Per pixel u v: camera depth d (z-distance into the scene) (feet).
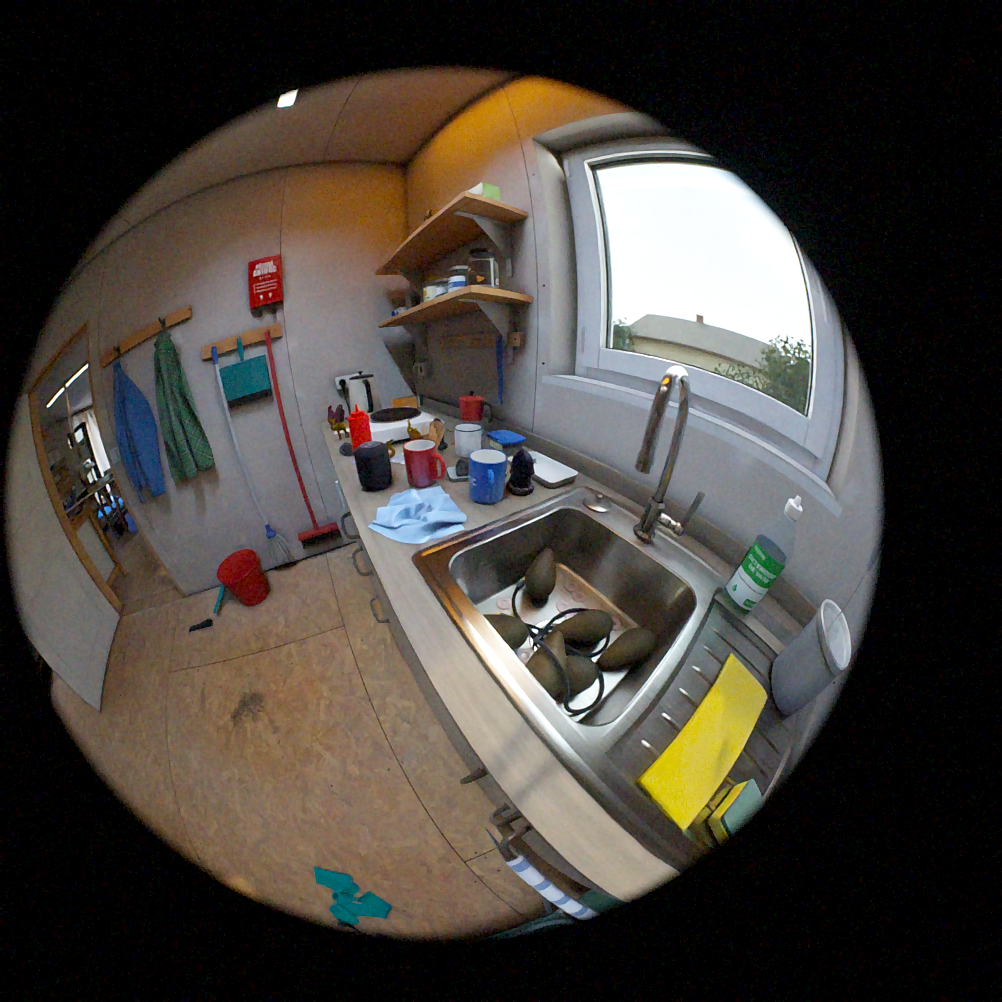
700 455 1.219
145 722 1.392
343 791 1.798
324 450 4.673
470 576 1.557
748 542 0.962
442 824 1.499
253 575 4.078
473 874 0.797
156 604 3.769
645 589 1.310
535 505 1.755
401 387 4.813
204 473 3.608
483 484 1.727
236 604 4.243
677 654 0.735
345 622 4.127
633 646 1.102
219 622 3.800
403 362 4.582
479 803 1.735
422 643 0.976
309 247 2.678
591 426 2.006
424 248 2.391
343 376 4.073
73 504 3.607
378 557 1.414
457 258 2.557
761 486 0.831
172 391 2.506
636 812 0.263
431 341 3.893
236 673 2.998
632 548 1.375
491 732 0.658
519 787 0.477
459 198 1.239
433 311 2.675
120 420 1.976
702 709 0.477
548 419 2.421
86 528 2.730
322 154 1.296
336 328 3.709
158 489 2.904
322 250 2.814
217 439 3.517
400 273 3.222
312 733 2.449
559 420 2.303
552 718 0.665
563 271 1.712
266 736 2.240
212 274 2.067
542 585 1.584
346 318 3.695
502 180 1.331
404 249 2.370
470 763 1.442
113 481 5.184
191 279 1.876
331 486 5.074
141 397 2.242
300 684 3.076
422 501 1.746
